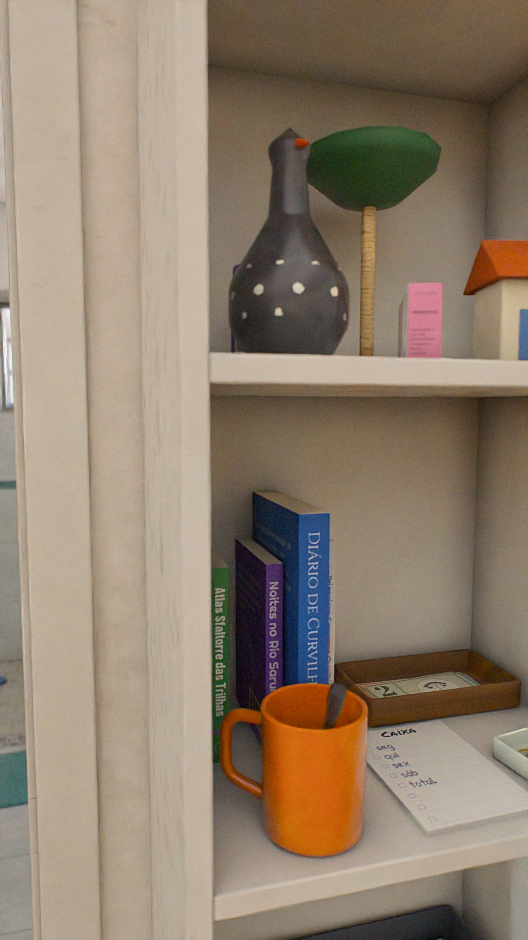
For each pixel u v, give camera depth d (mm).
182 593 391
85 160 627
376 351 716
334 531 723
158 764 578
